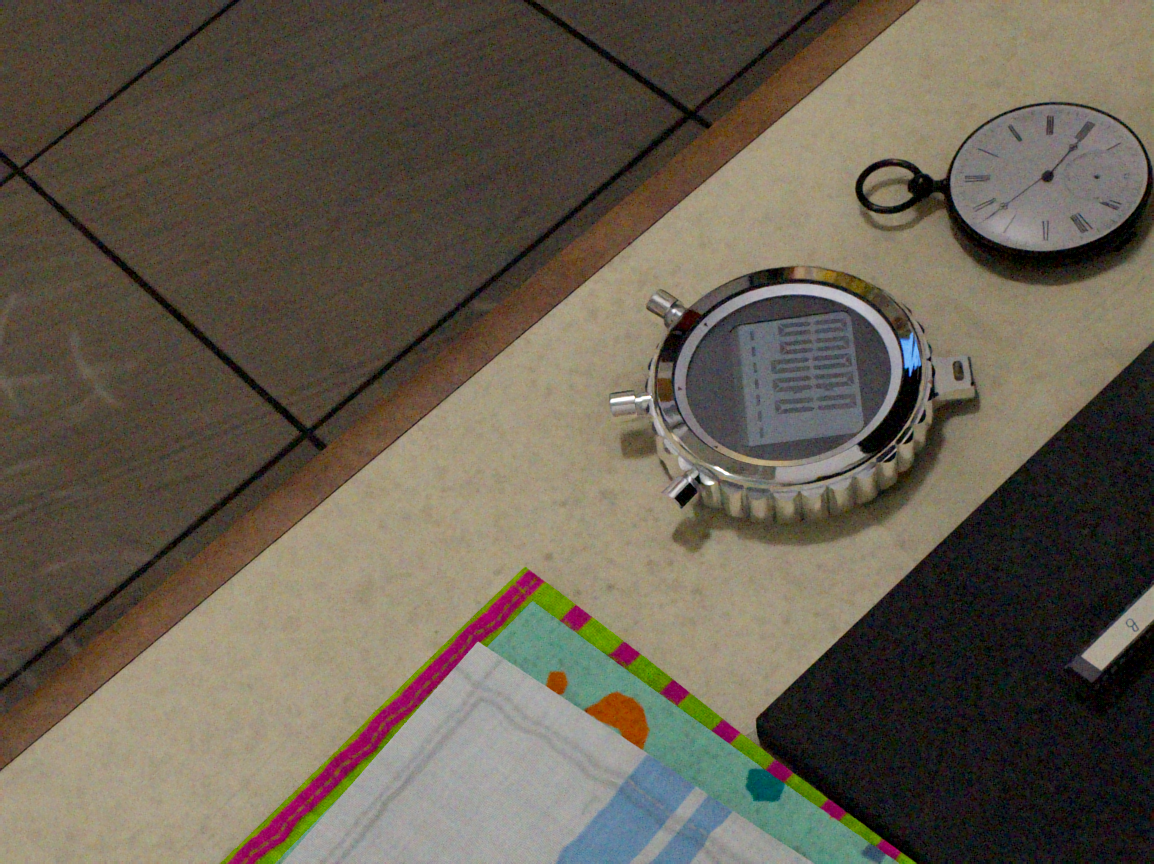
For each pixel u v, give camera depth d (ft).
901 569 1.697
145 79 5.632
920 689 1.617
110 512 5.010
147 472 5.041
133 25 5.732
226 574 1.829
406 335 5.067
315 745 1.735
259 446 5.007
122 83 5.643
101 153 5.543
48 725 1.796
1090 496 1.662
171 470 5.029
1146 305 1.761
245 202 5.364
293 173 5.374
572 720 1.683
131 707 1.789
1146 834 1.530
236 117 5.502
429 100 5.391
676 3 5.364
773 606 1.706
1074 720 1.581
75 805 1.757
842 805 1.608
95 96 5.641
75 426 5.149
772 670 1.680
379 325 5.098
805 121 1.923
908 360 1.723
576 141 5.229
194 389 5.125
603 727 1.675
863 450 1.693
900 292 1.818
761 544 1.734
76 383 5.210
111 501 5.024
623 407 1.770
